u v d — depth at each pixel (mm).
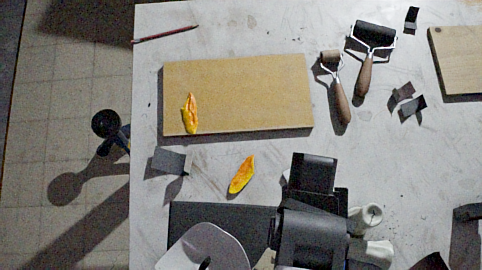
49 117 1864
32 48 1985
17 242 1679
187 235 851
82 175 1775
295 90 962
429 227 871
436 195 894
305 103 950
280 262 406
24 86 1917
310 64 1000
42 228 1699
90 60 1959
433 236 865
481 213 814
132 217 882
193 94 959
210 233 836
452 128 945
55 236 1689
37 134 1837
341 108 934
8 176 1773
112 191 1752
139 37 1028
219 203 891
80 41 1995
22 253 1664
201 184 906
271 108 947
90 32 2011
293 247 412
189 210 886
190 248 853
